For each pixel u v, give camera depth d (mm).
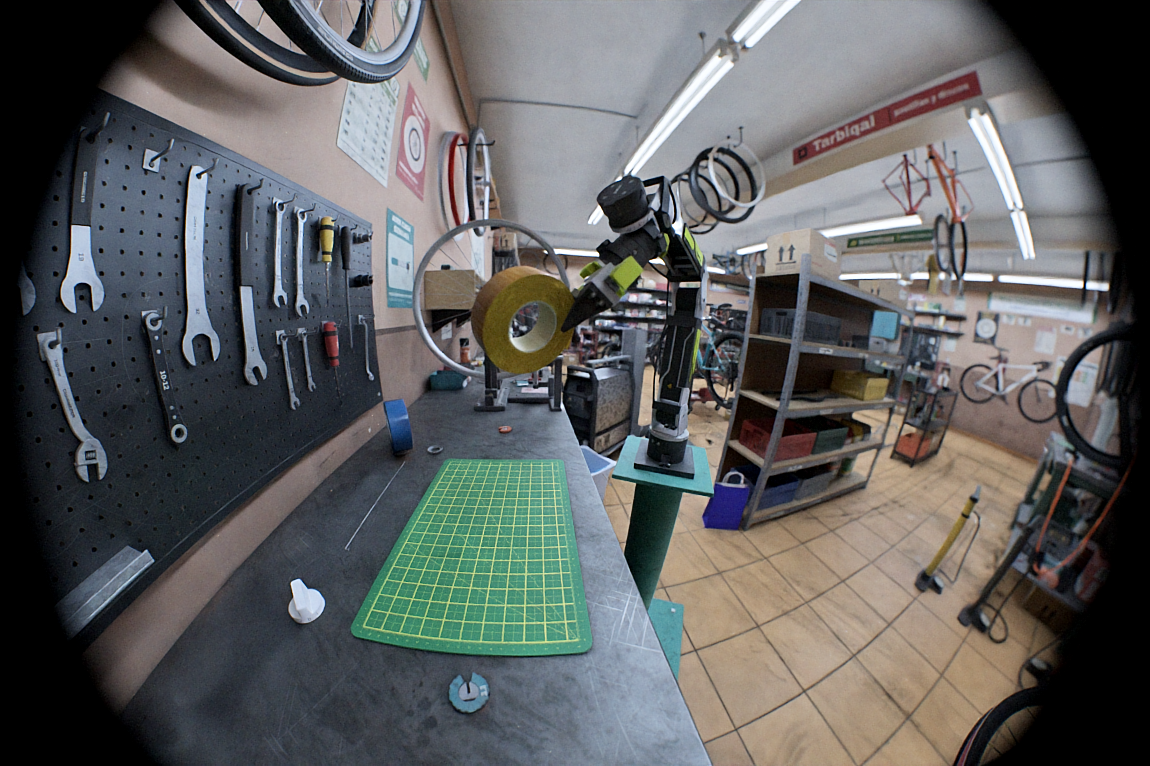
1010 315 1620
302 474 440
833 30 513
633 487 1992
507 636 255
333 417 544
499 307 274
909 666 447
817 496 1591
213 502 217
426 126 887
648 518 646
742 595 1050
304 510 394
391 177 725
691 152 2111
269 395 352
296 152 322
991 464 1565
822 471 1697
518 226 939
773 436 1327
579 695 196
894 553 1031
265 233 300
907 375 3390
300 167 347
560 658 236
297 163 335
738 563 1247
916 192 1400
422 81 730
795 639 772
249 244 262
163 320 151
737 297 7740
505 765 126
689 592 1110
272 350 357
